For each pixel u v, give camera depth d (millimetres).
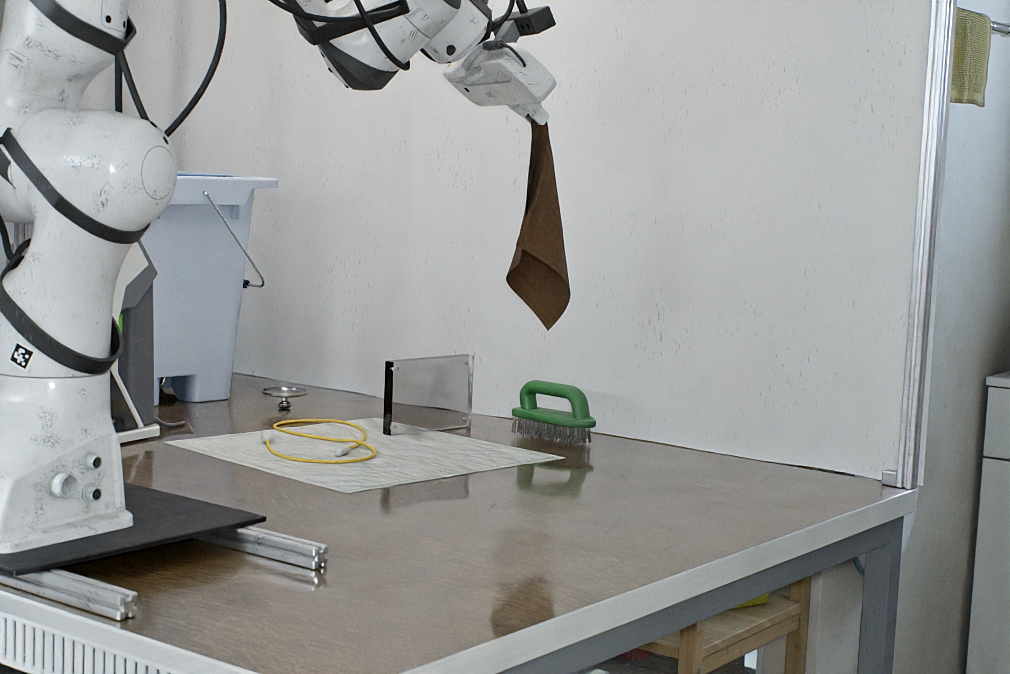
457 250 2409
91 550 1409
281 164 2616
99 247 1456
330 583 1434
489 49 1935
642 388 2230
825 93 2034
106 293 1495
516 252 2034
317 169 2562
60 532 1434
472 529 1662
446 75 2054
